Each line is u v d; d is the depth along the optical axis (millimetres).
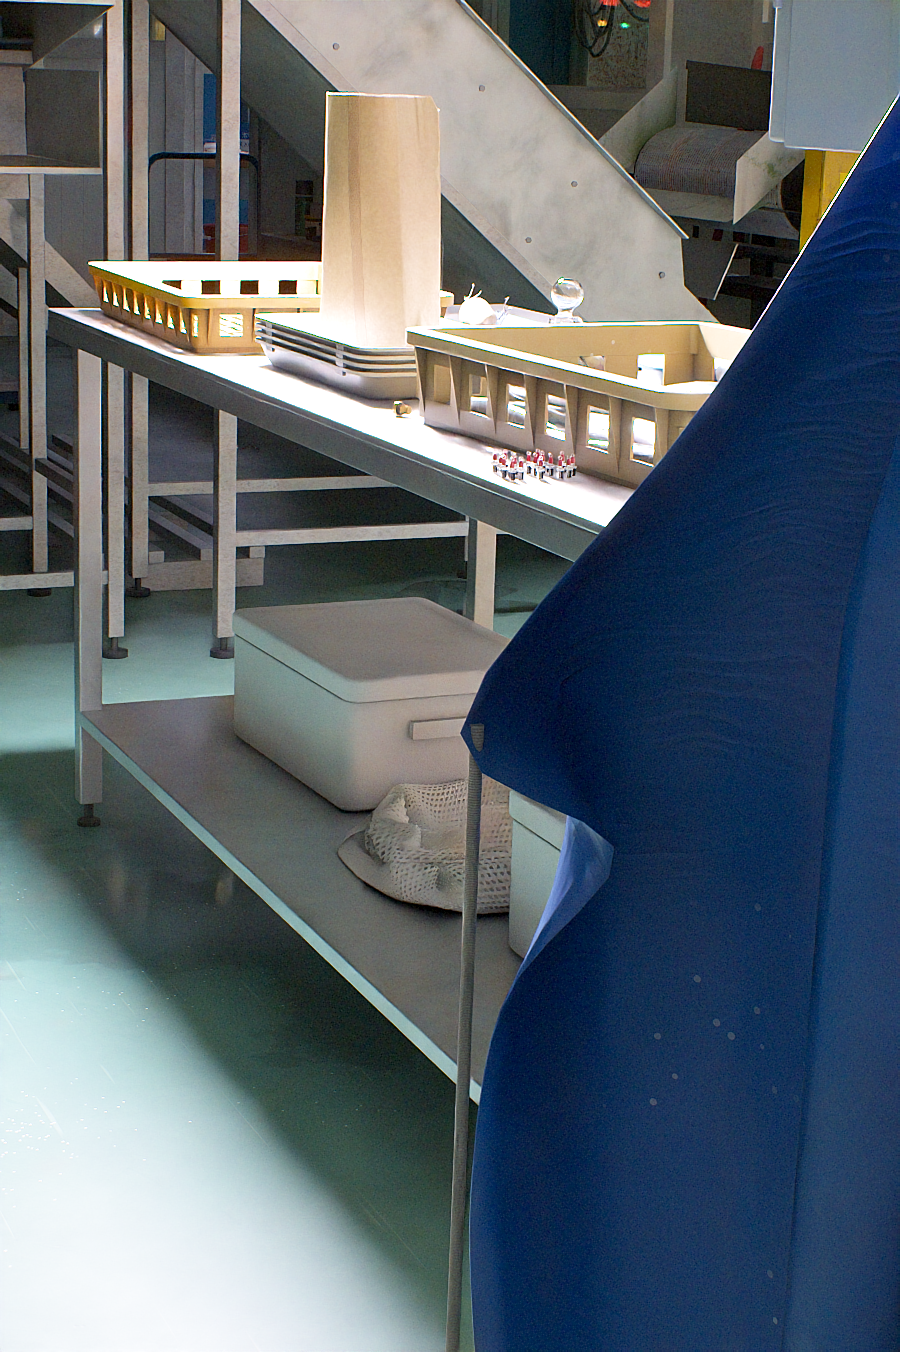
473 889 1018
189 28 5535
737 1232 1117
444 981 2896
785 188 5570
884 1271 942
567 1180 1143
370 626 3833
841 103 1178
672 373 2912
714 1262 1131
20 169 4991
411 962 2954
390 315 3075
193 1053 3179
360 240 3074
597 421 2674
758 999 1084
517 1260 1144
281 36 5043
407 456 2589
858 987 945
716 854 1082
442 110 5232
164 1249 2650
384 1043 3231
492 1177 1116
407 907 3149
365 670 3550
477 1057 2674
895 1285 939
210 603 5856
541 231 5384
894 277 981
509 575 6291
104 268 3768
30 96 5564
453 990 2868
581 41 8112
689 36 7003
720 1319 1134
